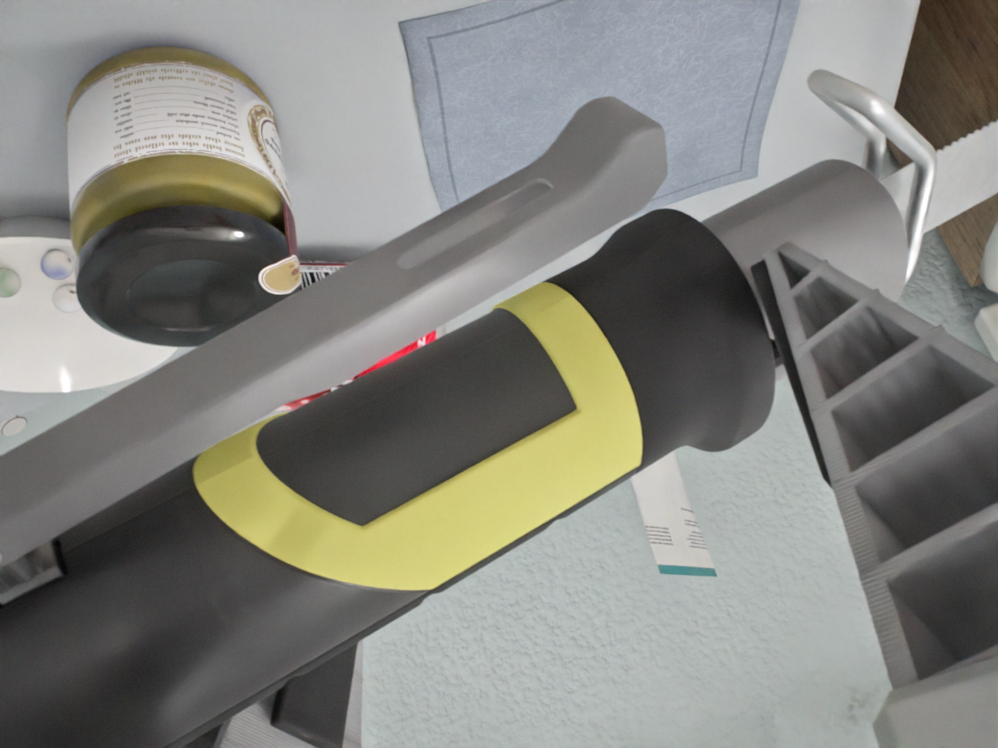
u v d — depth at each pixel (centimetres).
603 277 10.0
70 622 8.1
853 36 36.0
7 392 43.7
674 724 47.0
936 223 12.8
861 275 10.8
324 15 28.9
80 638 8.1
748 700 46.6
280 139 33.3
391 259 8.5
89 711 8.2
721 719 46.6
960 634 6.3
